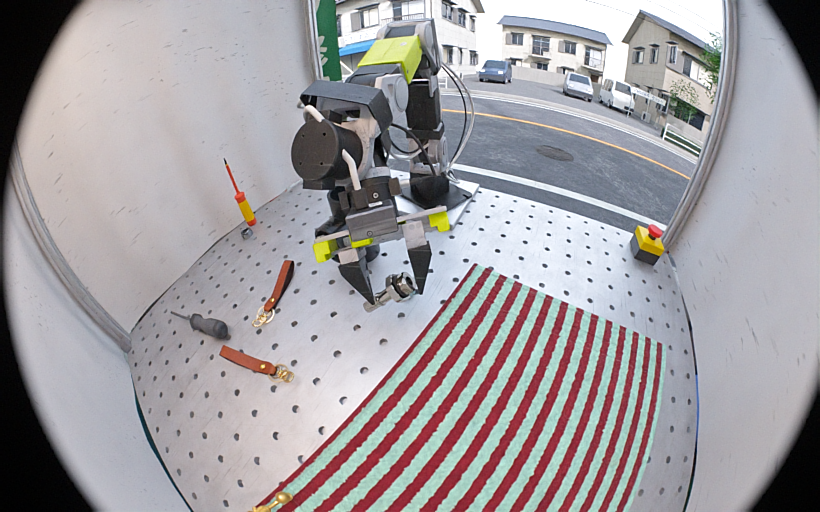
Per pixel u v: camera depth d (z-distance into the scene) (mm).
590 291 381
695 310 276
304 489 170
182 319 340
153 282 356
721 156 220
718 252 231
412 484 189
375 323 363
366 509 161
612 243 475
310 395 272
